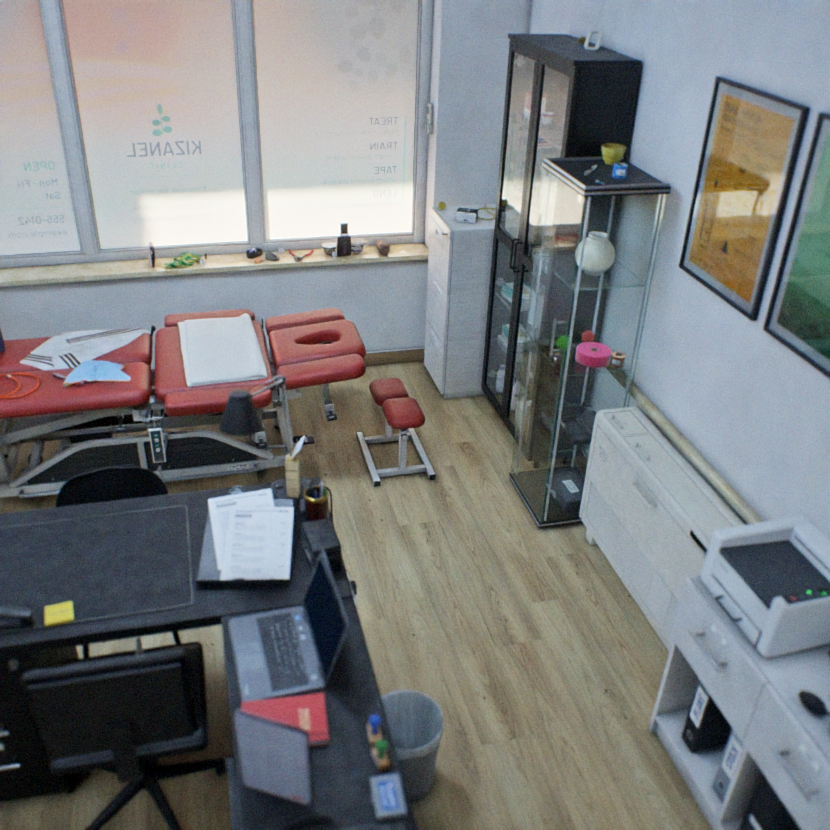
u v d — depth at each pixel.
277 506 2.860
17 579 2.625
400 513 4.182
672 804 2.864
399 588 3.729
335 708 2.258
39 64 4.312
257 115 4.697
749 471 3.120
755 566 2.534
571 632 3.537
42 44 4.269
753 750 2.445
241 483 4.348
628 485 3.539
